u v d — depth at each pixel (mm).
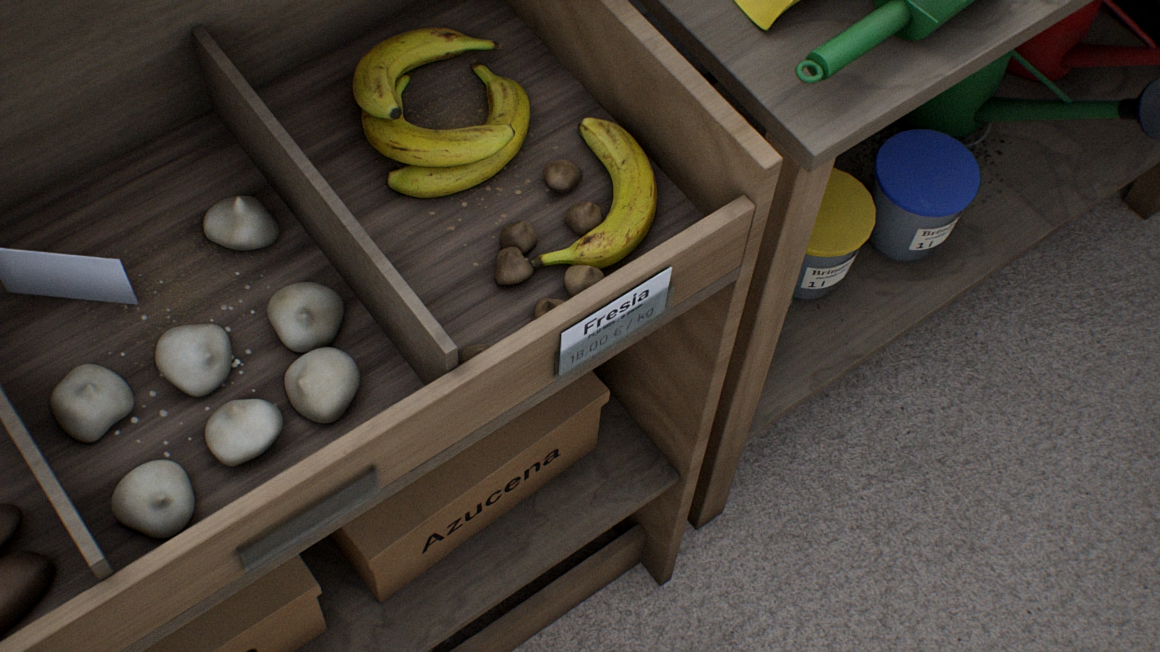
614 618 1783
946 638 1787
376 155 1195
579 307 1043
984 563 1839
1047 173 1882
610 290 1052
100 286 1095
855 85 1191
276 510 975
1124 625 1804
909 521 1864
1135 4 2339
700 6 1229
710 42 1209
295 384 1057
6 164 1115
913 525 1862
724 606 1796
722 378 1351
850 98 1184
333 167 1187
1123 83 1965
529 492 1510
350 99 1224
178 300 1118
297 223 1158
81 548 910
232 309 1115
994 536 1858
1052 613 1809
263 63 1210
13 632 981
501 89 1205
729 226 1094
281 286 1128
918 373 1976
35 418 1062
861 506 1872
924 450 1917
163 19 1104
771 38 1214
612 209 1152
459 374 1012
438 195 1165
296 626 1378
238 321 1110
